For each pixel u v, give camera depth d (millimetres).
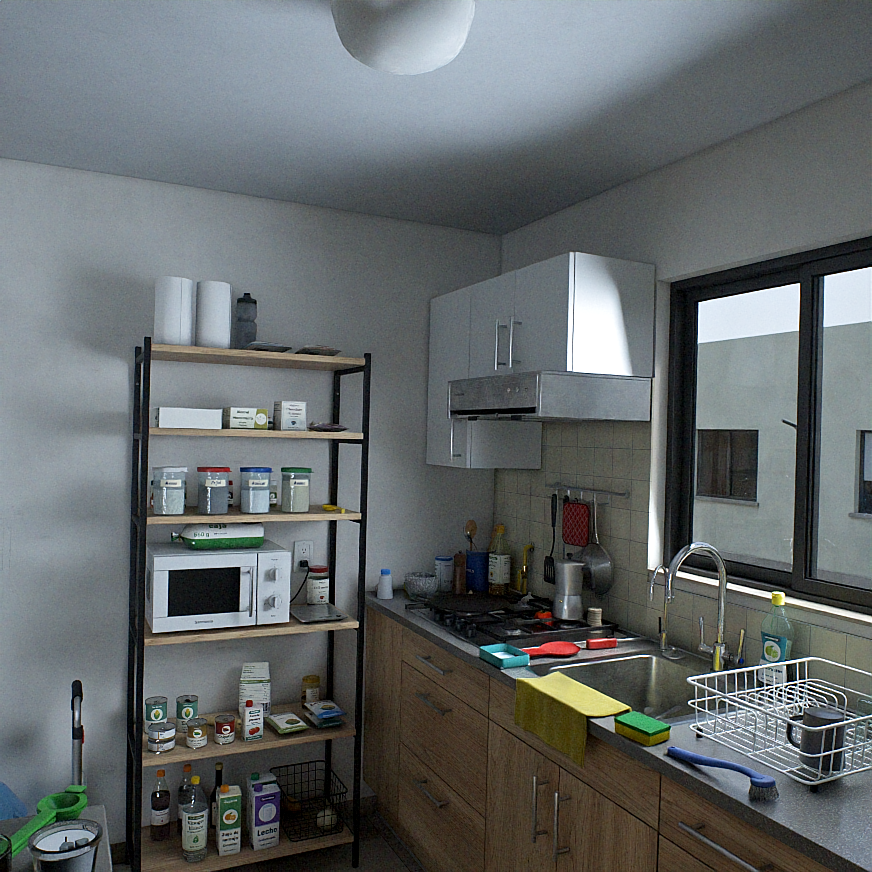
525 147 2303
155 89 1962
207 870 2467
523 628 2350
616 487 2590
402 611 2731
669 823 1535
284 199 2881
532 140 2247
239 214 2828
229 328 2562
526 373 2332
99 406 2626
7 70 1864
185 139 2301
